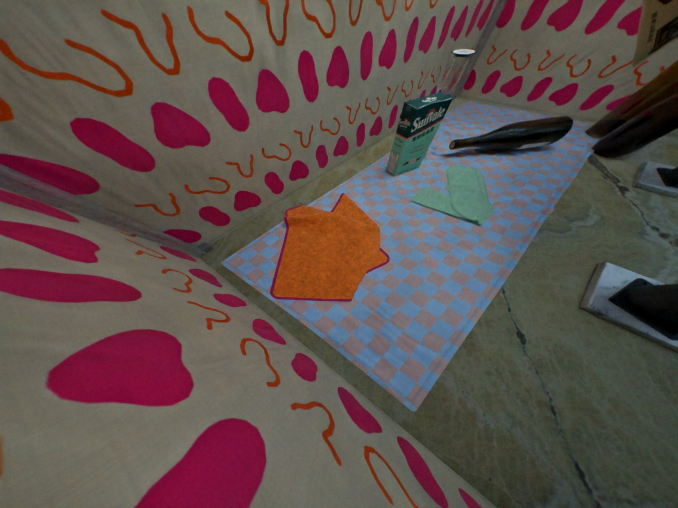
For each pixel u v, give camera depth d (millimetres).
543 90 567
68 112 164
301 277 334
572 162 471
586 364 250
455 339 273
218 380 114
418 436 221
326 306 307
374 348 271
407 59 402
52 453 52
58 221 165
